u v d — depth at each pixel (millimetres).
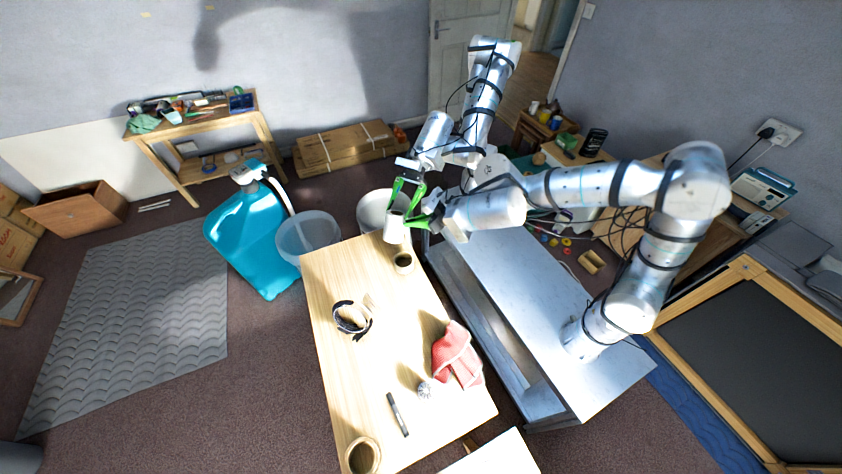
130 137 1883
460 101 3226
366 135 2828
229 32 2077
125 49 1909
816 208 1354
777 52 1310
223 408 1493
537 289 1230
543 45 4953
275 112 2607
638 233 1798
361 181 2700
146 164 2406
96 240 2236
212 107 2127
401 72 2831
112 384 1560
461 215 720
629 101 2001
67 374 1591
